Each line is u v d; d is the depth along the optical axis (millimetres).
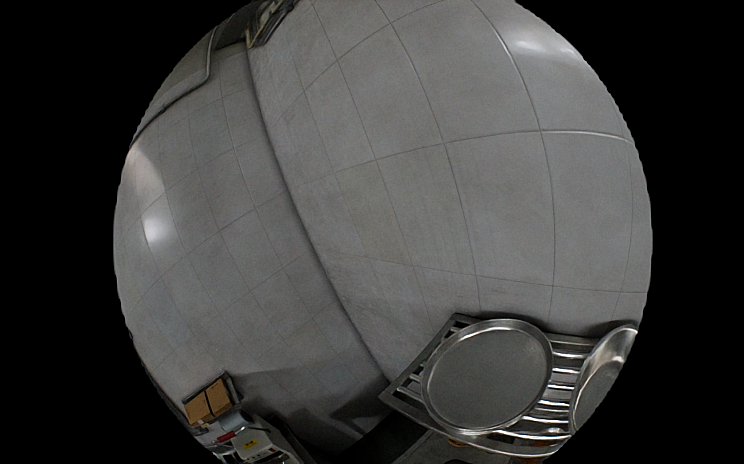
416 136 461
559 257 353
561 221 323
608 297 271
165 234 633
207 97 664
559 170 286
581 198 272
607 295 273
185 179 686
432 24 273
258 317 966
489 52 251
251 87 821
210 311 797
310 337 1155
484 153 379
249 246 937
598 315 301
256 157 919
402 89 415
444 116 392
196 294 751
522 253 417
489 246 471
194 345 711
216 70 638
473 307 591
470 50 272
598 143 196
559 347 388
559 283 372
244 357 898
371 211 692
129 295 409
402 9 276
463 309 623
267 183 973
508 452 211
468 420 312
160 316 583
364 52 407
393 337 1040
